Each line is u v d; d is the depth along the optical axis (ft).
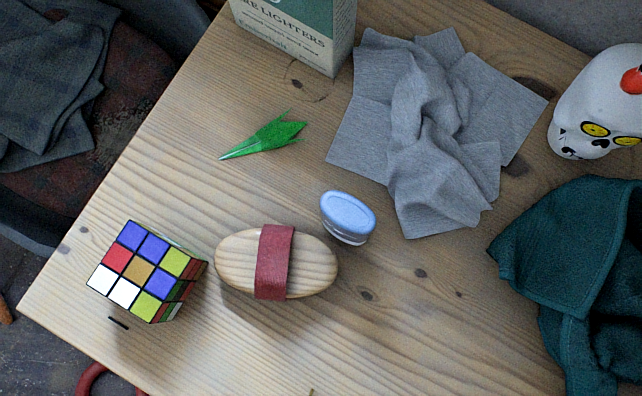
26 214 4.027
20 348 3.937
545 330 1.857
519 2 2.160
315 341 1.913
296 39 1.918
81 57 4.015
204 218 1.995
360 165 2.019
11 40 3.946
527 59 2.093
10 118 3.796
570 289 1.775
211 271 1.961
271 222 1.990
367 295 1.939
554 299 1.797
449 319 1.921
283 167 2.027
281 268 1.754
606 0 1.906
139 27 4.326
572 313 1.726
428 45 2.100
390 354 1.902
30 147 3.817
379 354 1.903
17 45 3.896
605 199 1.779
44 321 1.935
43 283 1.959
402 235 1.976
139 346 1.916
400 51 2.000
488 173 1.998
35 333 3.956
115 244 1.745
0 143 3.816
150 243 1.744
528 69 2.086
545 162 2.020
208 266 1.964
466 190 1.938
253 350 1.909
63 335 1.926
